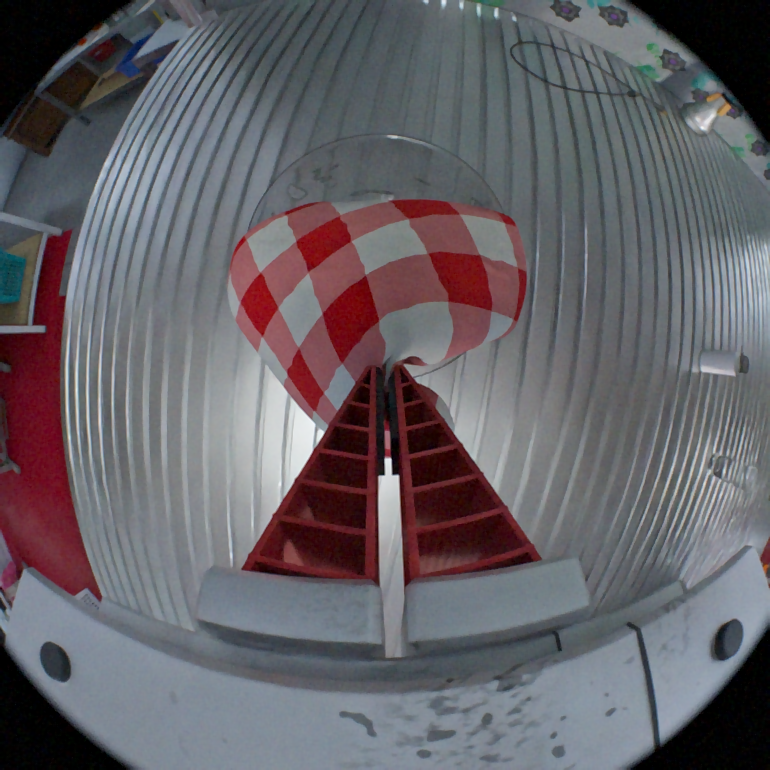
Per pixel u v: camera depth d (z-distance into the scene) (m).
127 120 0.300
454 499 0.066
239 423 0.345
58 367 1.296
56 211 1.188
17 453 1.397
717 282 0.303
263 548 0.051
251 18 0.270
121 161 0.310
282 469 0.354
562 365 0.329
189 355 0.347
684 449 0.334
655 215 0.300
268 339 0.175
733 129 0.185
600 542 0.351
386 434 0.124
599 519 0.348
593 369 0.340
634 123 0.280
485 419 0.342
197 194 0.319
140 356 0.341
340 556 0.061
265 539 0.052
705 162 0.273
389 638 0.374
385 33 0.280
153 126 0.303
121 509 0.368
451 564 0.066
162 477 0.357
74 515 1.406
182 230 0.323
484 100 0.305
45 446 1.362
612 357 0.326
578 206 0.307
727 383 0.320
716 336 0.314
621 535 0.354
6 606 0.829
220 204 0.331
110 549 0.385
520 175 0.306
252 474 0.352
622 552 0.353
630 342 0.323
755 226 0.274
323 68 0.293
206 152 0.311
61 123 1.076
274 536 0.055
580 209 0.319
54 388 1.312
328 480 0.078
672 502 0.343
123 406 0.349
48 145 1.104
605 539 0.354
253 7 0.264
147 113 0.303
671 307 0.316
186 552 0.369
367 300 0.118
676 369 0.323
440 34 0.287
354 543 0.056
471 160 0.307
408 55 0.287
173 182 0.316
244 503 0.356
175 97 0.297
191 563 0.371
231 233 0.326
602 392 0.330
